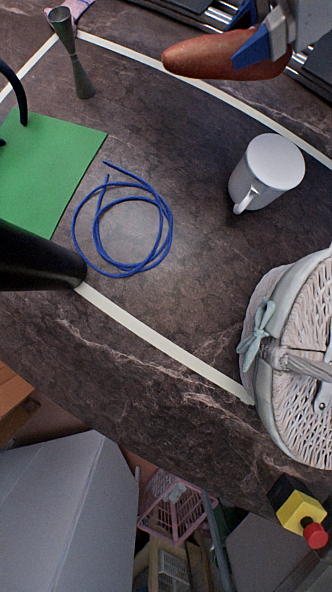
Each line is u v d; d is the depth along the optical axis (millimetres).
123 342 291
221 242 294
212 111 303
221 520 806
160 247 295
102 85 310
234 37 113
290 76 303
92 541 493
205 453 280
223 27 290
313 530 199
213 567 810
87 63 313
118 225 298
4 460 862
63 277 216
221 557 531
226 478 277
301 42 97
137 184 293
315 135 299
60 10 197
